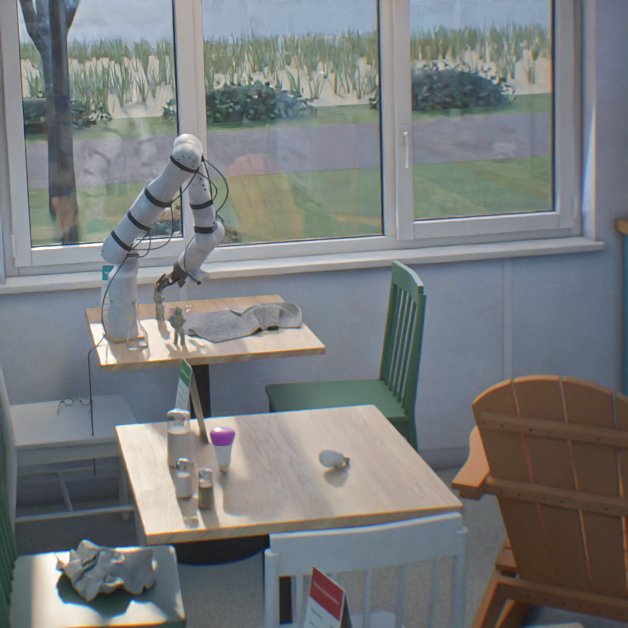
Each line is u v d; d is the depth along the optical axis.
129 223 4.241
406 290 4.554
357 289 4.971
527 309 5.057
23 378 4.876
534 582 3.580
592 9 4.946
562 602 3.539
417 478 3.099
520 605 3.891
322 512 2.935
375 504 2.964
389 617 3.041
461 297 5.021
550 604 3.567
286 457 3.269
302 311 4.959
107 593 3.208
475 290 5.023
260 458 3.270
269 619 2.522
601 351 5.114
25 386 4.881
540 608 3.985
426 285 4.999
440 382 5.058
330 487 3.071
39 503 4.943
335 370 5.005
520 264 5.029
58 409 4.559
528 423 3.242
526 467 3.360
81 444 4.295
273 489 3.075
